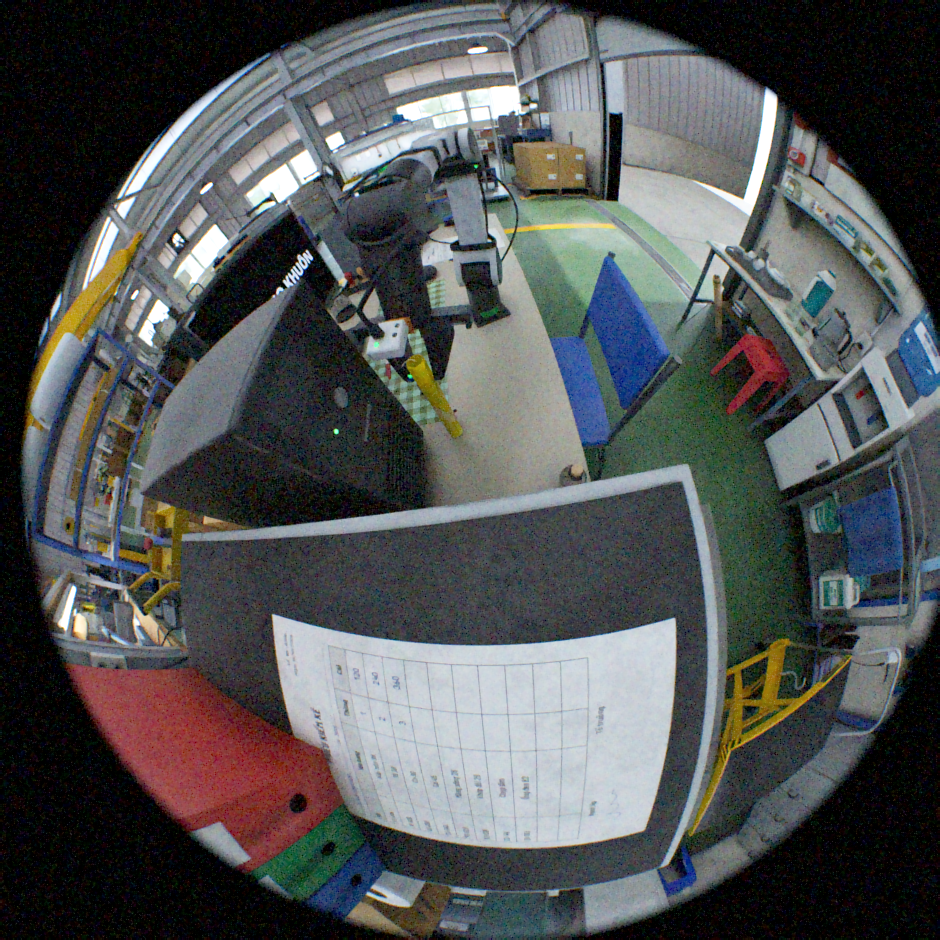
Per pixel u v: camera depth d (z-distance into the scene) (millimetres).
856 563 297
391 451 345
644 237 1802
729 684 697
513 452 469
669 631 117
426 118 1347
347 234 169
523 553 148
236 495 226
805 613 663
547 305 1561
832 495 619
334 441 229
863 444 324
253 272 293
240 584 170
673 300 1455
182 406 166
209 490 199
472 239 395
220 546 188
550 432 470
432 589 148
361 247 191
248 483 201
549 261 1748
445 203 2726
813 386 747
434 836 74
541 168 1970
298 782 69
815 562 611
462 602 144
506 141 3031
